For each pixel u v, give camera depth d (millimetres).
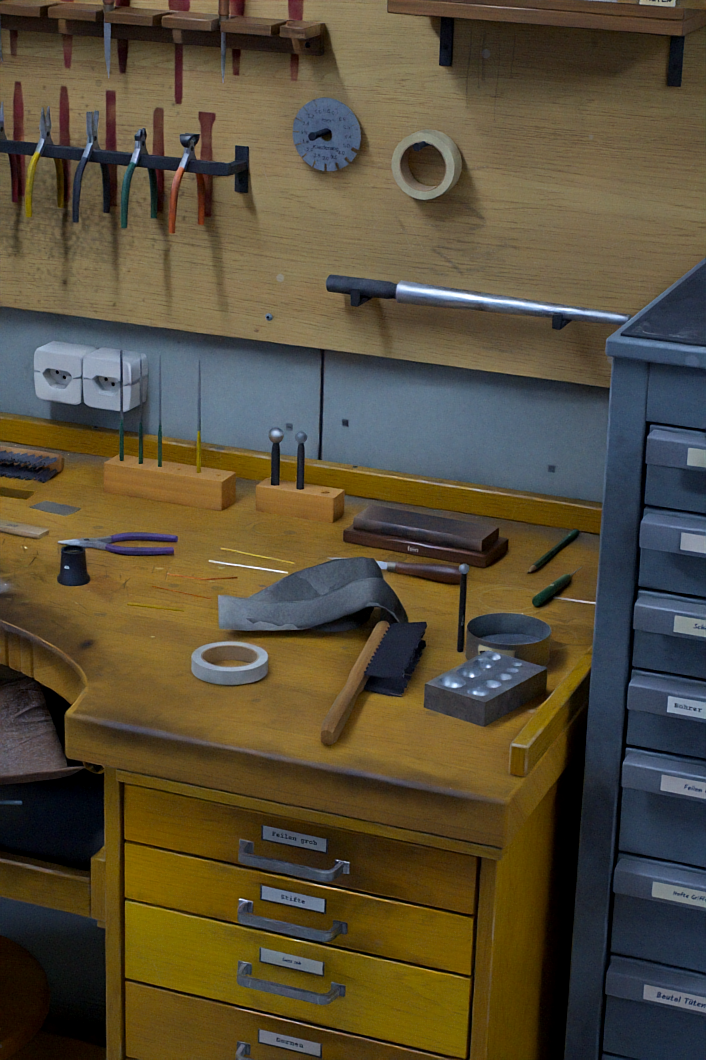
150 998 2188
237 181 2620
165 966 2170
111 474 2671
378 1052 2110
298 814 2039
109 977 2196
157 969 2175
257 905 2110
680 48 2388
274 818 2075
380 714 2118
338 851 2060
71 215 2716
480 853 1982
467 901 2026
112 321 2766
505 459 2630
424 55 2497
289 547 2527
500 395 2609
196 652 2203
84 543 2505
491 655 2195
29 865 2245
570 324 2527
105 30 2586
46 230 2734
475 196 2523
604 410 2568
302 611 2292
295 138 2567
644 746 2074
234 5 2560
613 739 2081
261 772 2039
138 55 2622
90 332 2781
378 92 2529
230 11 2564
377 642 2225
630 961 2145
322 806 2026
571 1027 2188
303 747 2047
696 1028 2141
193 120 2621
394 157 2510
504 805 1958
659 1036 2158
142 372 2755
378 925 2068
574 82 2444
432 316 2585
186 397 2759
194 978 2162
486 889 2013
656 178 2443
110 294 2728
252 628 2275
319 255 2613
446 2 2361
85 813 2410
